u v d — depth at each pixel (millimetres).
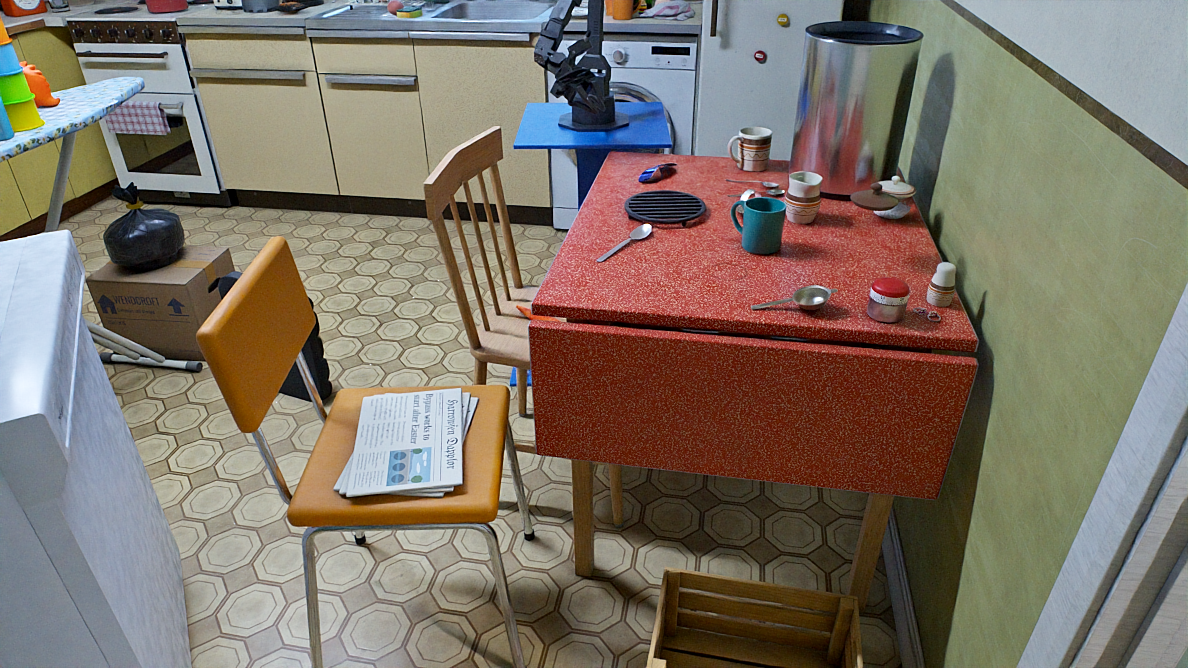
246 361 1229
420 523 1336
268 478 2078
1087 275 946
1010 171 1242
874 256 1506
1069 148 1026
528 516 1838
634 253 1529
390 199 3584
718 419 1381
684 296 1376
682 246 1554
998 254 1267
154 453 2171
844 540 1864
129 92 2234
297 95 3315
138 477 1532
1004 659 1092
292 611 1703
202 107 3451
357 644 1629
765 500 1985
